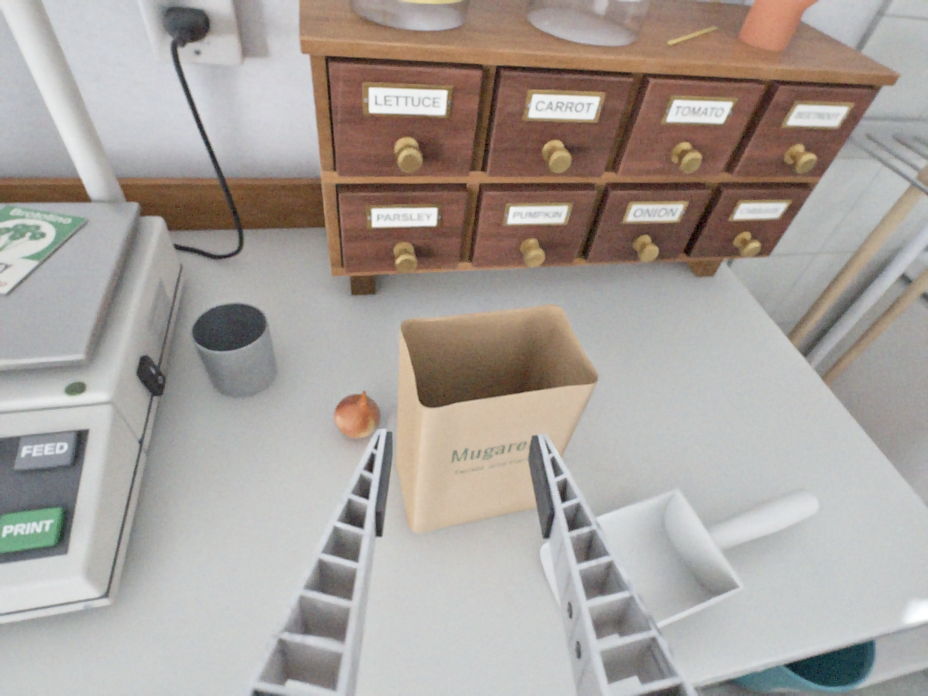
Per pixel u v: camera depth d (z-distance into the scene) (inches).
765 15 19.68
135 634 14.80
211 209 26.34
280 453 19.15
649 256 23.09
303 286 25.26
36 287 16.88
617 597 4.63
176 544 16.57
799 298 44.48
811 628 17.31
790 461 21.86
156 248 20.38
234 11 20.74
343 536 5.13
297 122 25.26
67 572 13.27
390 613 16.01
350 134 17.14
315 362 22.21
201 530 16.95
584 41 18.08
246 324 21.01
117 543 15.13
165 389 20.37
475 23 17.89
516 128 18.25
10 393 15.12
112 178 20.37
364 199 19.00
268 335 19.75
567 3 21.16
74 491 14.20
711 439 22.12
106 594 14.22
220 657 14.69
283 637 4.09
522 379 18.04
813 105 20.17
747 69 18.77
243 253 26.33
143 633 14.84
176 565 16.15
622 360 24.62
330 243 20.63
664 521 18.78
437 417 12.72
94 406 15.49
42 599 13.57
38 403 15.14
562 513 5.45
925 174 28.02
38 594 13.32
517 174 19.63
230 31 20.88
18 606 13.56
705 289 29.21
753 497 20.45
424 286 26.38
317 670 4.25
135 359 17.48
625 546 18.18
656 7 22.56
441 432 13.31
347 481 18.75
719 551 16.55
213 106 23.93
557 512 5.45
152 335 19.15
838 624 17.52
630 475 20.41
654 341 25.79
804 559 18.95
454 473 15.27
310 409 20.60
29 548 13.28
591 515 5.45
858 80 20.12
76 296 16.84
